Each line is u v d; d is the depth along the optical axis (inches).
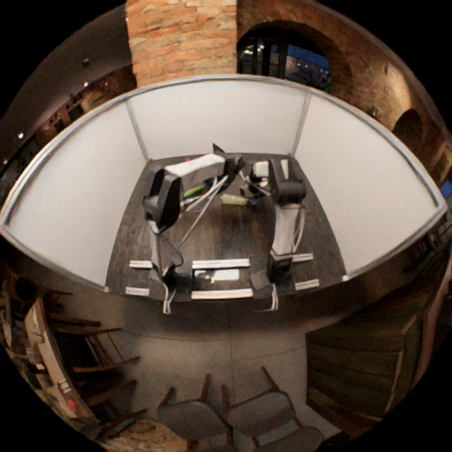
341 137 21.59
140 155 40.46
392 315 16.13
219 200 34.82
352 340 19.31
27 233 7.67
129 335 41.22
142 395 27.51
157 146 41.50
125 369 33.06
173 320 45.71
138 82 24.04
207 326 44.90
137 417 19.27
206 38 15.54
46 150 8.62
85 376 12.83
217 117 35.18
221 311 47.63
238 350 40.22
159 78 24.57
